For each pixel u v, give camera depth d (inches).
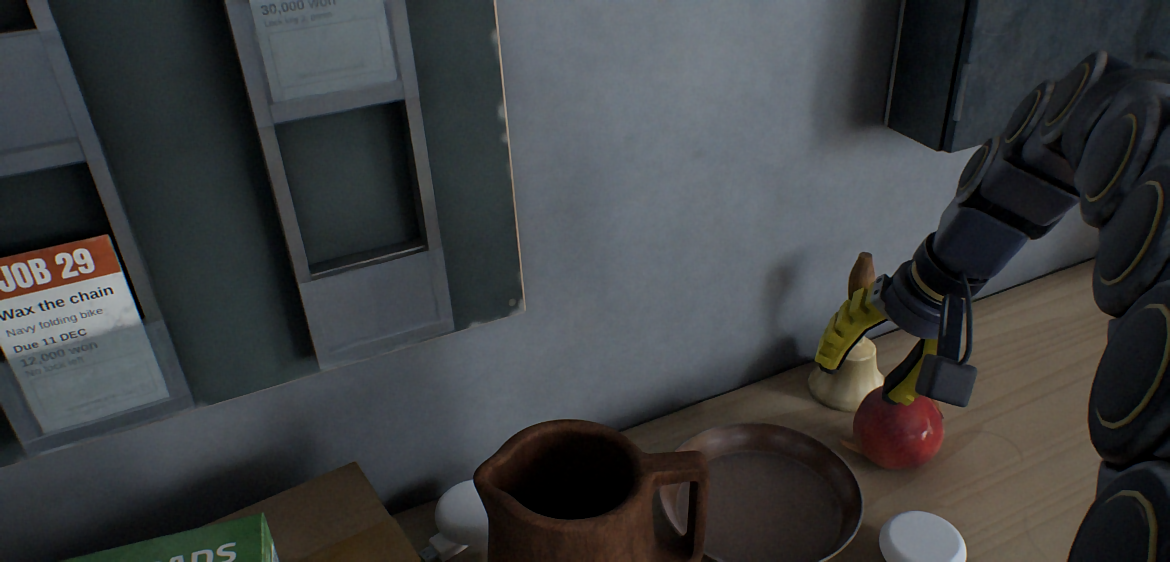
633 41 27.51
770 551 29.84
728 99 30.21
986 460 33.39
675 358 35.00
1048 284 43.17
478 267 28.00
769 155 32.23
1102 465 9.47
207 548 21.67
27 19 19.62
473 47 24.54
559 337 31.80
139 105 21.44
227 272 24.39
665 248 32.08
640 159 29.73
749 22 29.12
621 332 33.04
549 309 30.99
